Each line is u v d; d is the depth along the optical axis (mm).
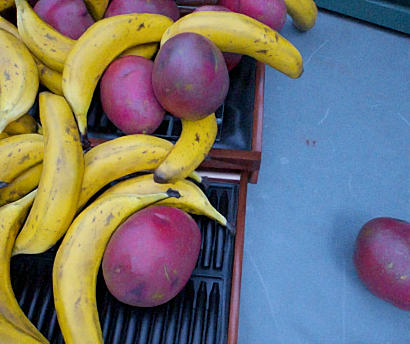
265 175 460
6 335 284
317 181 455
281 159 472
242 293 385
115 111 381
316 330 366
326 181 455
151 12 447
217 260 373
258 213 433
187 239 328
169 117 445
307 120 505
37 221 334
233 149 413
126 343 334
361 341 360
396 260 334
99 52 385
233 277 362
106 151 368
